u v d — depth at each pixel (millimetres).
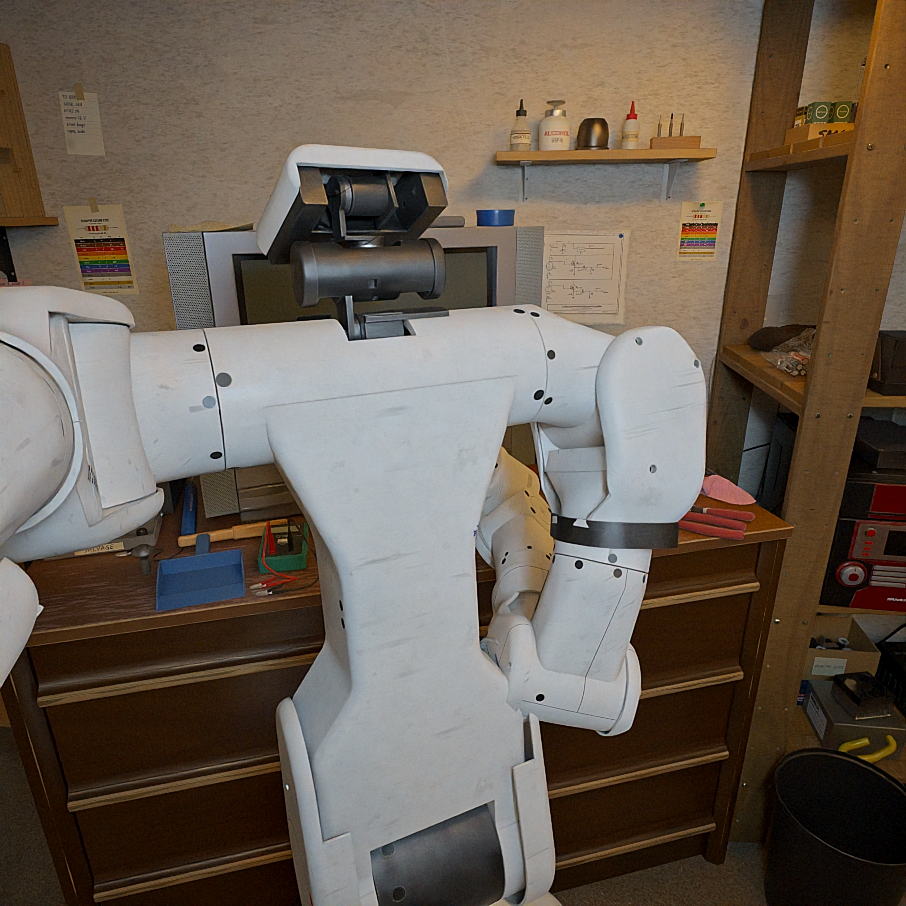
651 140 1327
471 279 1128
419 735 532
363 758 514
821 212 1431
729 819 1327
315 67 1410
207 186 1514
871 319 1021
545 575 731
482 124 1423
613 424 520
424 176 483
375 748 517
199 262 947
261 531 1069
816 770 1306
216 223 1032
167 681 907
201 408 413
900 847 1207
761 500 1588
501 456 872
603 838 1279
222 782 1012
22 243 1595
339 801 513
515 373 503
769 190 1388
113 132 1489
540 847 583
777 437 1496
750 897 1305
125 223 1558
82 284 1617
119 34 1418
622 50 1354
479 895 575
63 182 1536
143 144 1493
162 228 1555
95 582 946
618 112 1394
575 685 569
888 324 1501
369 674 501
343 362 450
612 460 524
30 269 1616
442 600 516
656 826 1305
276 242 481
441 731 541
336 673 540
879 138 934
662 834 1300
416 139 1444
